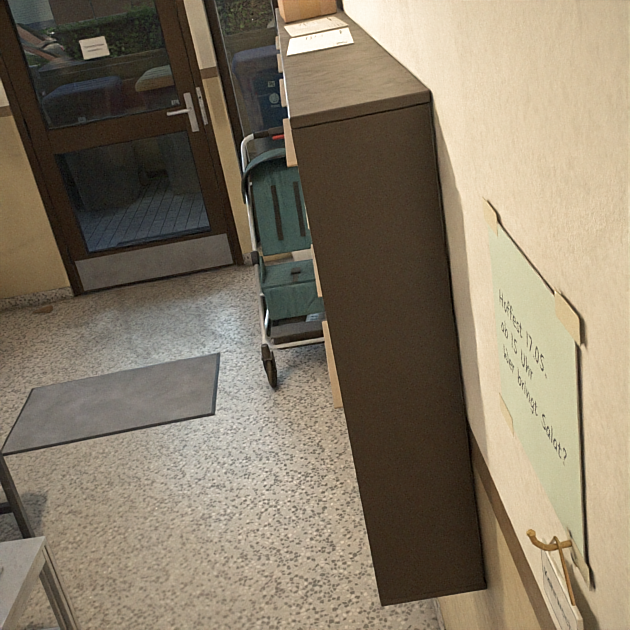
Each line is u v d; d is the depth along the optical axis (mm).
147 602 2649
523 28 492
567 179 459
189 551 2833
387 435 1036
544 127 484
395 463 1055
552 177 486
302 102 924
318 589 2559
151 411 3753
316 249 925
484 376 851
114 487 3268
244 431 3464
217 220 5158
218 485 3149
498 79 572
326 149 877
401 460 1053
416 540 1110
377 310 961
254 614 2514
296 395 3656
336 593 2530
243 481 3142
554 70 448
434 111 861
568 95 432
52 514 3182
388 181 895
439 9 737
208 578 2695
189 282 5180
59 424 3804
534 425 644
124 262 5249
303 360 3946
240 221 5152
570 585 585
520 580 868
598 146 402
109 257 5230
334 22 1613
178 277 5291
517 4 495
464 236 817
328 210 906
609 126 383
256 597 2577
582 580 598
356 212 908
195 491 3142
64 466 3479
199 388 3867
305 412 3512
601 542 529
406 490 1074
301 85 1029
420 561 1125
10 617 2038
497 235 648
